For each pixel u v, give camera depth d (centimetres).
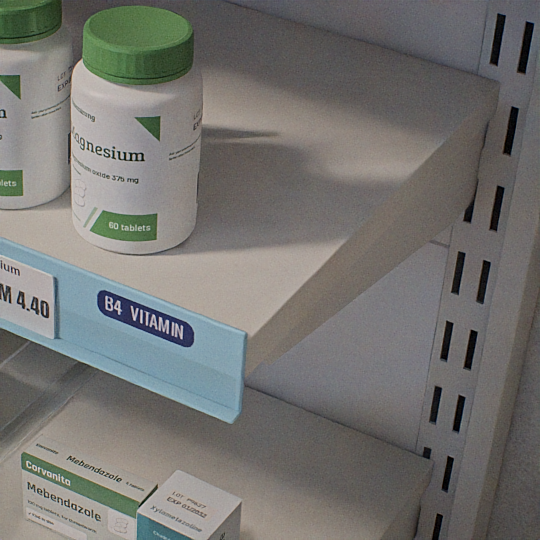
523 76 75.8
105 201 58.5
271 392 96.2
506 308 82.4
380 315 88.6
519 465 92.3
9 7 57.6
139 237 59.2
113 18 57.4
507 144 81.4
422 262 85.1
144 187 57.9
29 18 57.8
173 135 57.2
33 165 61.1
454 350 86.6
